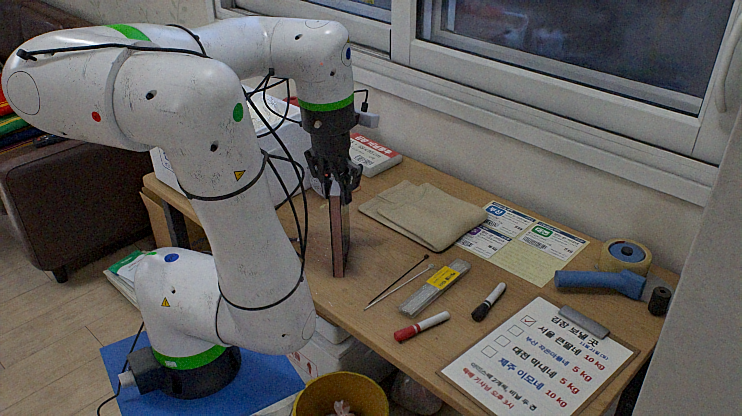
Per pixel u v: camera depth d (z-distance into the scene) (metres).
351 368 1.829
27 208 2.169
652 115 1.242
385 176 1.668
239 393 1.060
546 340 1.144
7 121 2.211
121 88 0.629
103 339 2.180
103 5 2.869
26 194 2.146
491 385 1.056
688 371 0.576
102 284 2.435
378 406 1.747
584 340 1.143
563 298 1.246
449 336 1.159
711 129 1.172
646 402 0.627
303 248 0.870
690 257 0.527
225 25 0.967
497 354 1.116
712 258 0.513
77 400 1.955
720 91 1.093
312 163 1.208
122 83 0.629
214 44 0.911
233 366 1.100
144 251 2.523
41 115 0.669
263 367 1.109
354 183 1.160
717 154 1.183
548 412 1.007
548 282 1.289
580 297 1.248
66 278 2.447
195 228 2.354
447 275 1.284
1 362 2.094
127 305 2.329
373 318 1.203
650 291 1.257
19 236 2.257
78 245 2.364
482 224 1.470
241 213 0.722
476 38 1.613
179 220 1.749
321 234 1.443
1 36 3.243
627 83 1.364
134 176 2.425
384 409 1.686
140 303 0.967
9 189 2.110
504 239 1.416
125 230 2.492
